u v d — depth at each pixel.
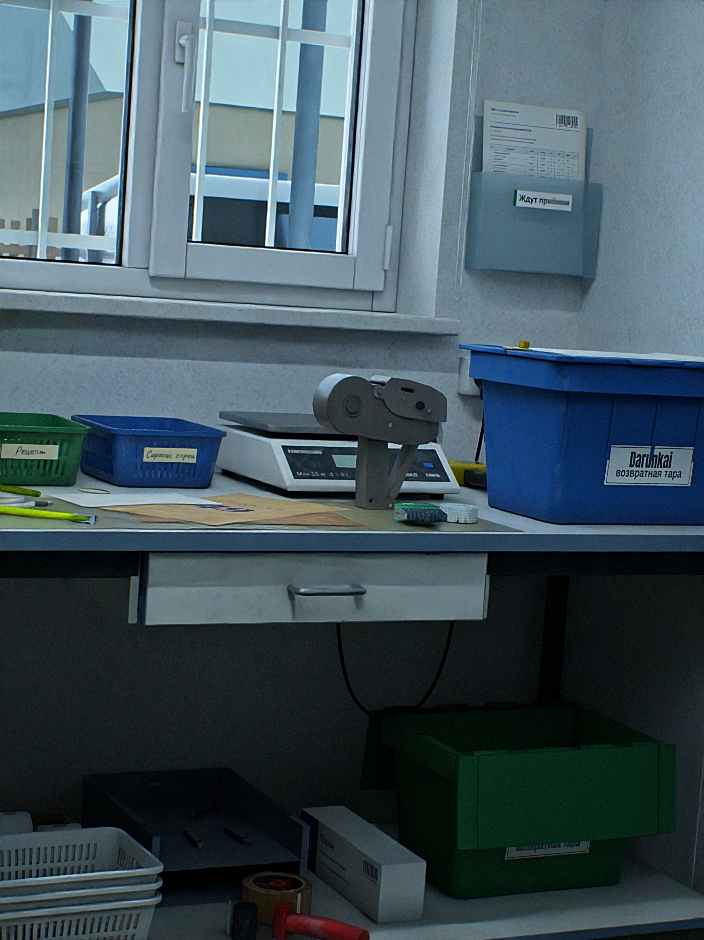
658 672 3.212
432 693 3.429
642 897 3.001
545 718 3.220
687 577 3.141
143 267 3.255
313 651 3.316
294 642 3.299
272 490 2.947
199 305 3.095
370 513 2.736
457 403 3.378
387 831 3.263
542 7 3.353
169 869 2.794
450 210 3.325
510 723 3.189
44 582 3.092
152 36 3.211
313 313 3.183
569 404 2.725
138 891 2.556
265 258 3.325
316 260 3.367
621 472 2.791
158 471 3.068
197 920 2.752
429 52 3.373
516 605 3.482
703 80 3.127
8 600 3.070
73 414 3.078
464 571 2.615
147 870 2.551
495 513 2.851
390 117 3.394
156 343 3.124
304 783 3.341
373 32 3.360
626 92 3.335
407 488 2.932
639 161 3.294
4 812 2.894
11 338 3.019
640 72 3.296
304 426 2.950
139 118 3.219
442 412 2.799
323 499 2.875
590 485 2.773
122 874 2.535
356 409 2.729
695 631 3.118
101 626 3.143
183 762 3.237
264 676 3.282
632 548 2.715
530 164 3.365
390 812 3.423
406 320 3.258
